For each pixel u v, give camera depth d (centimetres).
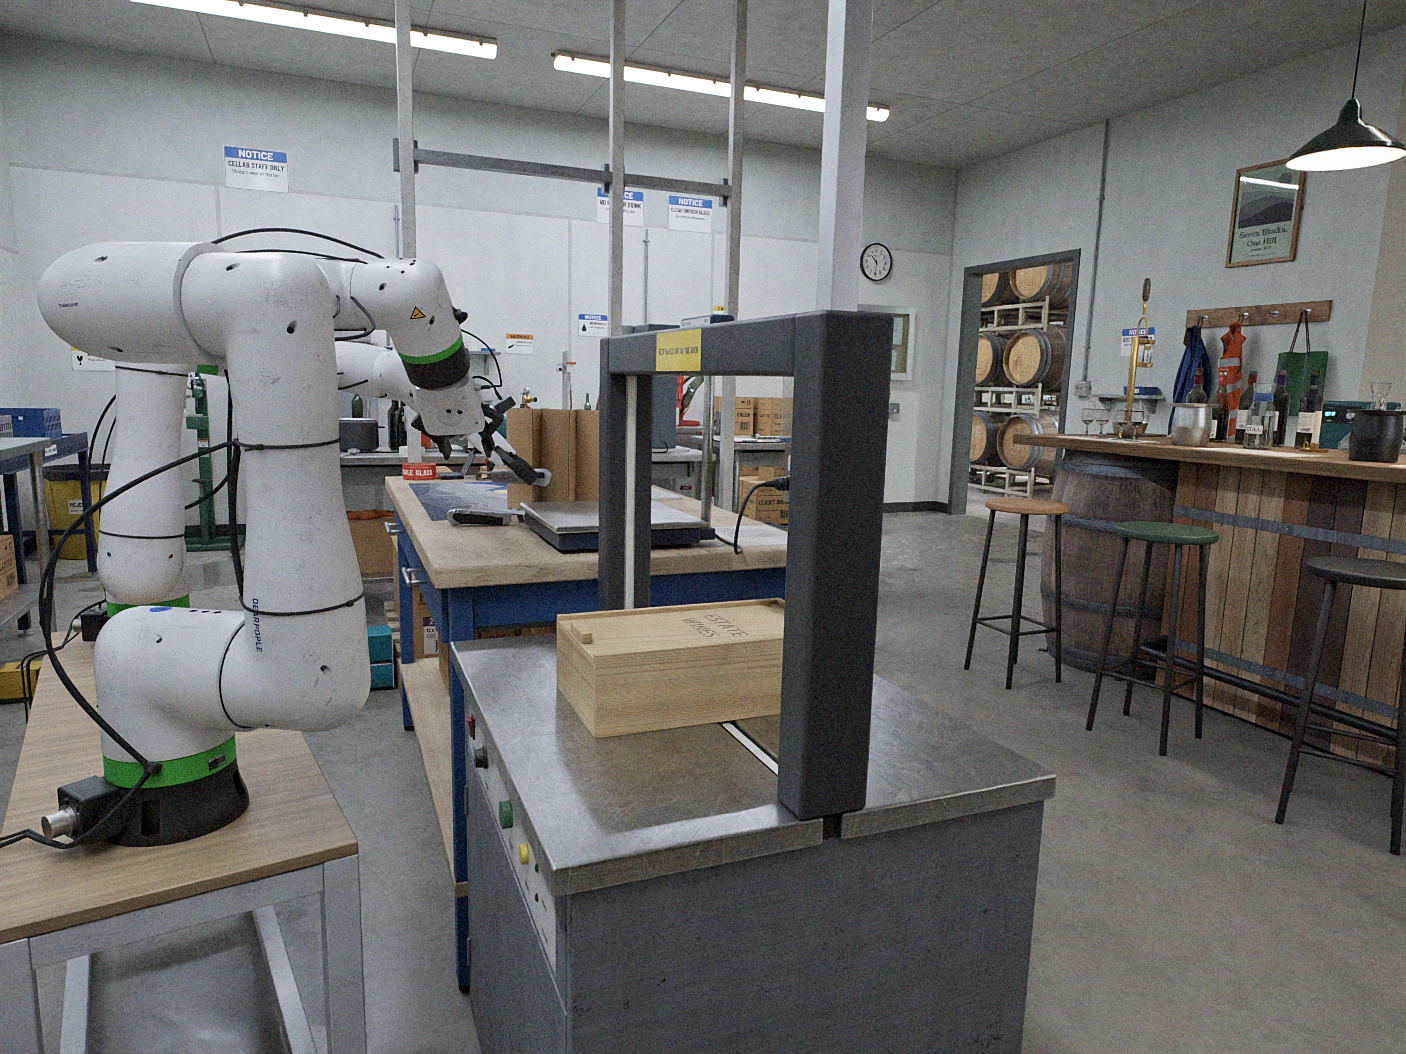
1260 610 320.3
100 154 577.5
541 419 220.2
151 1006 168.7
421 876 214.7
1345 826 251.8
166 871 94.7
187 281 87.9
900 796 95.3
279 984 155.4
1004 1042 106.9
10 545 352.6
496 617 165.3
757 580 185.2
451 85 625.7
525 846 100.4
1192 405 340.6
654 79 578.6
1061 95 613.6
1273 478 314.0
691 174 729.6
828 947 94.2
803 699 87.4
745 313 767.1
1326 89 521.4
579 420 219.9
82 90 568.7
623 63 436.4
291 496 92.4
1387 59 491.2
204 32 539.1
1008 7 474.7
